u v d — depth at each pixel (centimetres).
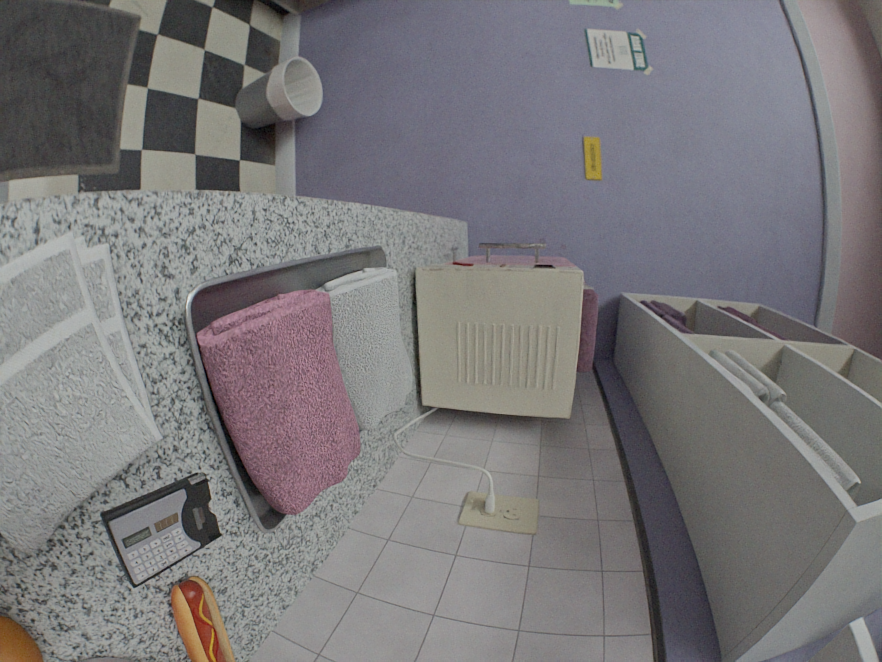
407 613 34.0
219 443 26.0
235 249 27.7
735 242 91.0
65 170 49.4
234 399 24.2
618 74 87.8
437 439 74.8
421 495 57.0
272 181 137.3
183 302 22.8
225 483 26.8
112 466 14.2
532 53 94.8
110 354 15.1
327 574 39.5
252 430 25.5
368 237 52.2
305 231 37.4
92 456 13.2
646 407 74.1
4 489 6.4
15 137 29.7
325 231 41.2
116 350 15.9
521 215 115.1
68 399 12.1
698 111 81.7
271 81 96.1
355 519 50.9
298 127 130.1
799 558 14.5
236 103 105.4
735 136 79.0
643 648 23.8
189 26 70.5
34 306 9.8
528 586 36.9
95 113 52.2
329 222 41.8
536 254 71.4
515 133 106.8
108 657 9.5
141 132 71.0
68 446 11.8
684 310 101.6
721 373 39.3
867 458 20.4
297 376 27.7
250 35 99.6
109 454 14.3
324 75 119.4
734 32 61.7
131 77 59.2
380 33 107.0
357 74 115.6
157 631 15.3
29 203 9.3
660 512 46.3
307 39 115.6
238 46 96.2
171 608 17.7
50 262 10.6
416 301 74.0
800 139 66.1
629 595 32.0
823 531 12.8
